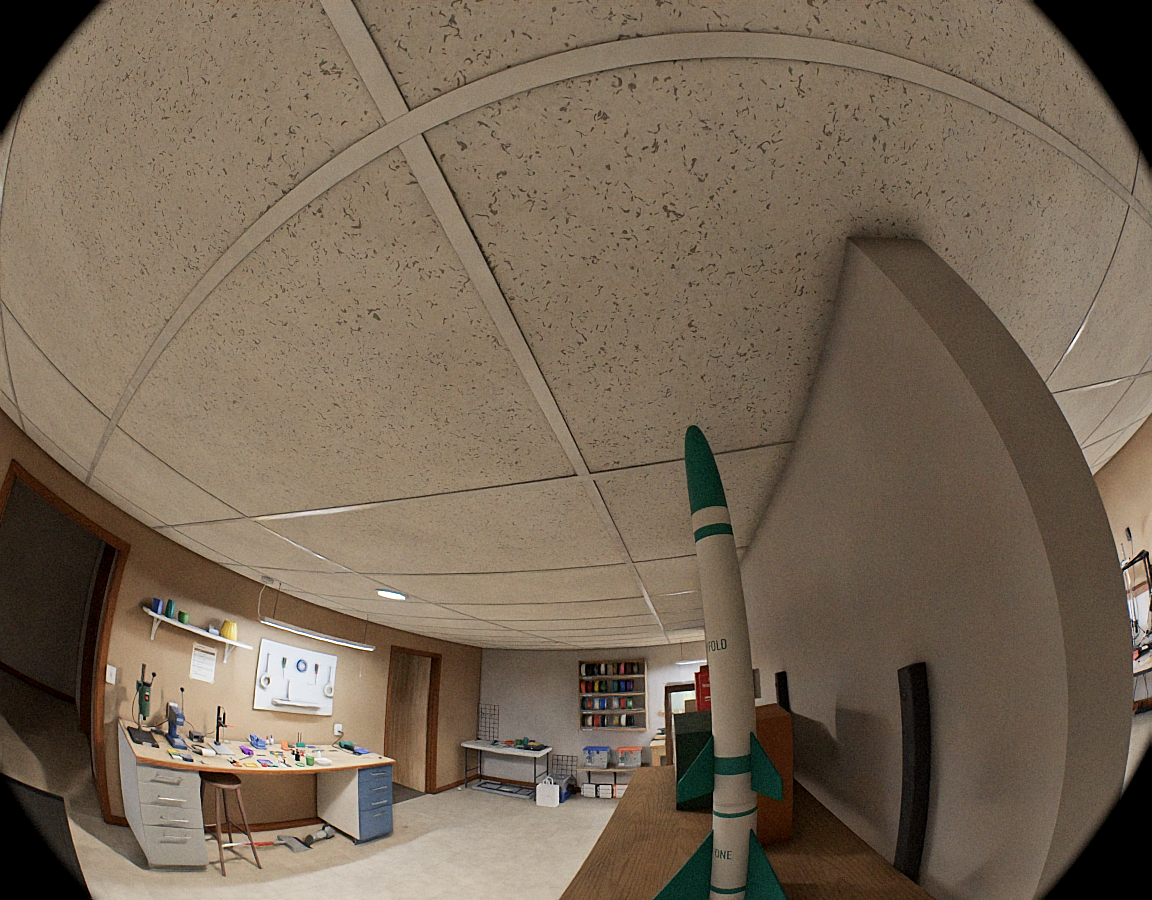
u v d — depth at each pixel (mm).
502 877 1642
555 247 330
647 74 184
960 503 187
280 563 1536
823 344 412
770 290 355
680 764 503
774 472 697
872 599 339
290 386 479
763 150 226
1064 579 72
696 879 176
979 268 246
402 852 1759
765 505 832
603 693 4579
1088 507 74
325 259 315
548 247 330
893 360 264
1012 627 109
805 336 404
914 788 144
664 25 144
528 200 287
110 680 751
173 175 166
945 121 125
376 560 1266
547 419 556
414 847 1902
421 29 141
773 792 193
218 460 670
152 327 324
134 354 355
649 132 229
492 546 1056
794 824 289
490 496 780
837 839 206
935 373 204
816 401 475
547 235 319
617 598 1709
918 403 236
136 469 734
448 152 242
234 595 2036
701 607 2090
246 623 2069
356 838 1685
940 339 189
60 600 1066
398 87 182
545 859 2005
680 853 293
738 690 267
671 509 836
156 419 518
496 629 2978
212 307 331
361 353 437
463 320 404
